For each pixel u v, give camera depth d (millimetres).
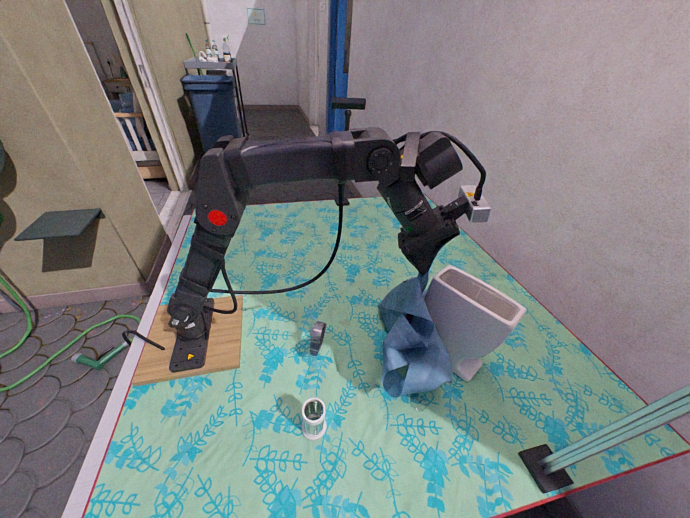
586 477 467
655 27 594
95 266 1486
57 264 1428
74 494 426
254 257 895
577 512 891
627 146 664
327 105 3634
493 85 1021
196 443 483
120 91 4941
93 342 1412
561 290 864
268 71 5618
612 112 685
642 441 514
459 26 1151
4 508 914
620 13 647
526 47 880
